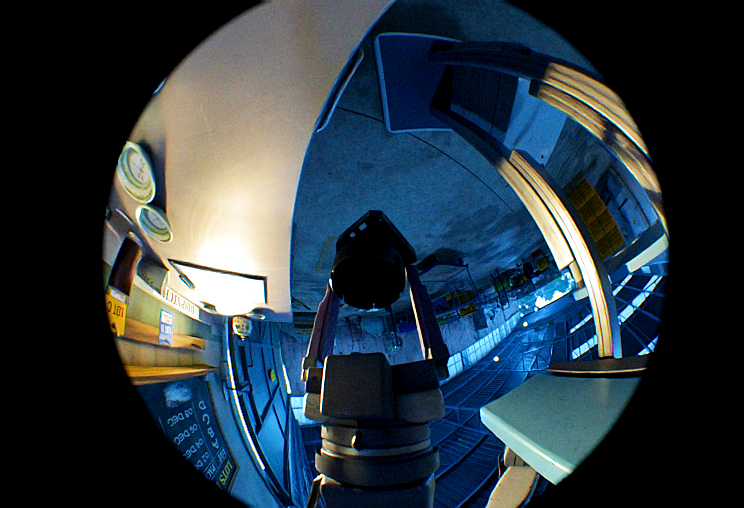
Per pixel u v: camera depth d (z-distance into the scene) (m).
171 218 0.089
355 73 0.452
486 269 4.114
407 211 1.574
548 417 0.061
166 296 0.187
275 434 0.814
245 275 0.295
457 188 1.382
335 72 0.065
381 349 6.129
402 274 0.150
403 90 0.459
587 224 1.078
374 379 0.061
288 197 0.170
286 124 0.094
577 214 0.163
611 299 0.078
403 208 1.527
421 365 0.081
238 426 0.336
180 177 0.064
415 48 0.255
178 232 0.115
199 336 0.393
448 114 0.460
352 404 0.051
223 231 0.170
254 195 0.147
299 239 1.587
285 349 4.416
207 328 0.501
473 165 1.143
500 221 2.021
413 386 0.071
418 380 0.074
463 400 4.427
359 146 0.904
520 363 5.645
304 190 1.101
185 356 0.223
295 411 3.376
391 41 0.224
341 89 0.129
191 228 0.129
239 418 0.417
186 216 0.108
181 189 0.075
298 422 3.138
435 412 0.055
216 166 0.090
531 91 0.105
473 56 0.149
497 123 0.338
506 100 0.237
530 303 19.202
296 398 3.720
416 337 7.172
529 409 0.107
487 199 1.564
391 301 0.170
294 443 1.621
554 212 0.204
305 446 2.112
